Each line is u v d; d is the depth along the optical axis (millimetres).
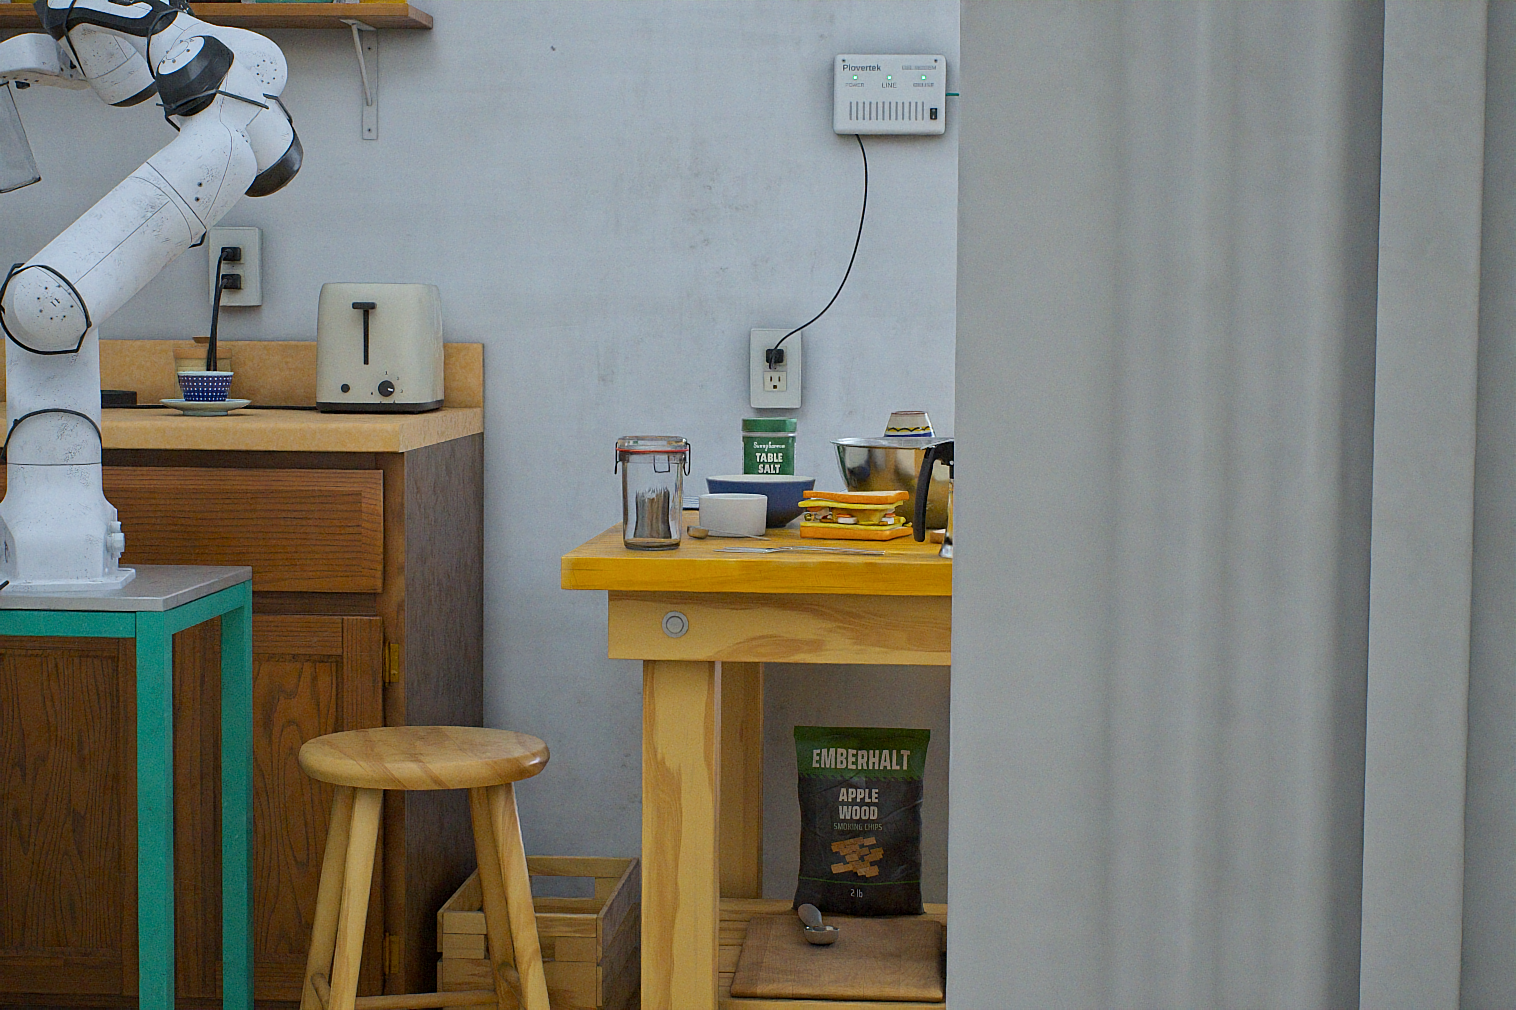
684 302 4284
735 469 4297
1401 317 524
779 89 4248
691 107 4261
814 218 4258
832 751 3969
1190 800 536
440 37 4285
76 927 3799
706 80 4256
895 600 3297
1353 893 539
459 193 4300
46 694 3778
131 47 3690
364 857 3370
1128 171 532
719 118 4258
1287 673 534
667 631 3320
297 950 3775
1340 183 527
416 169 4303
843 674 4306
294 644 3737
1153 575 537
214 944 3778
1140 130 532
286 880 3769
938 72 4192
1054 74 526
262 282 4336
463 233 4304
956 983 544
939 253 4246
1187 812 536
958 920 542
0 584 3185
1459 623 530
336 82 4303
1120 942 544
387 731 3588
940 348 4257
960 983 543
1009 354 531
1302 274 527
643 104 4266
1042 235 529
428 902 3938
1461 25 521
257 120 3385
